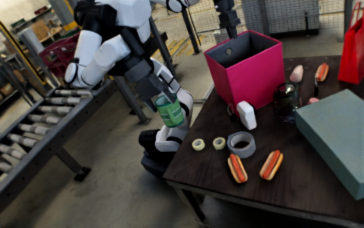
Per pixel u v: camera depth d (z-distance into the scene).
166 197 1.701
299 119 0.890
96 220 1.757
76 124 2.148
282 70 1.054
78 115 2.158
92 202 1.918
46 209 2.035
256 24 2.946
